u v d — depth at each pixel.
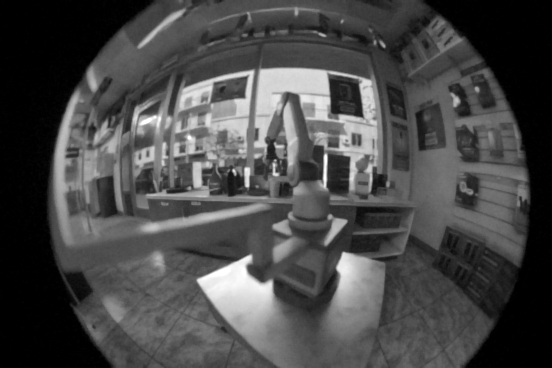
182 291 0.594
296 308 0.306
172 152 1.611
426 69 0.484
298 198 0.332
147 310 0.344
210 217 0.128
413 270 0.772
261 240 0.170
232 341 0.380
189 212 0.883
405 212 0.945
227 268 0.456
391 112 1.147
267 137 0.615
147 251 0.075
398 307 0.496
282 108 0.452
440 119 0.678
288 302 0.322
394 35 0.568
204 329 0.401
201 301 0.569
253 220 0.161
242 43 1.011
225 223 0.135
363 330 0.211
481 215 0.348
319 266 0.264
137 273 0.558
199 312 0.491
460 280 0.388
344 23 0.693
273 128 0.560
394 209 1.105
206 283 0.358
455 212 0.644
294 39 1.006
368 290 0.345
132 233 0.066
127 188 1.662
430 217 0.979
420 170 1.127
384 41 0.771
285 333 0.228
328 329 0.233
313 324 0.252
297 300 0.302
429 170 0.986
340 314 0.274
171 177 1.667
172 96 1.386
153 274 0.630
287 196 0.935
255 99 1.249
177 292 0.571
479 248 0.291
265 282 0.176
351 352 0.160
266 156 0.694
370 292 0.335
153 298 0.444
